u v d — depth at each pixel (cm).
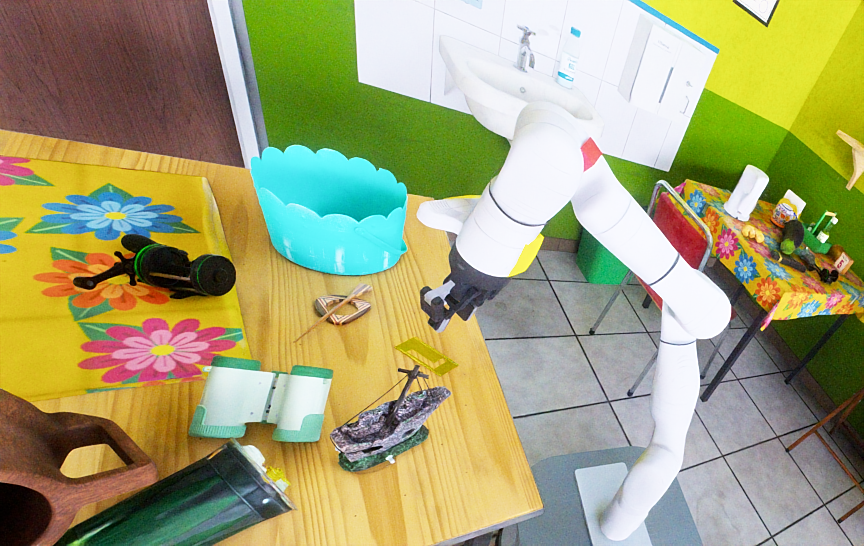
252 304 58.4
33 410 34.7
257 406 47.6
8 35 105.1
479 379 67.8
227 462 38.9
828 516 191.7
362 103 143.0
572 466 114.0
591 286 222.6
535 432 148.3
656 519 115.5
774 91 225.9
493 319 174.2
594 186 47.9
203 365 50.4
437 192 176.1
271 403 48.8
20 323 44.9
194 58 122.6
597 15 158.5
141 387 46.4
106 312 49.3
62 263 50.4
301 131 140.2
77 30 109.5
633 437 168.0
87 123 121.4
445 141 163.9
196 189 65.8
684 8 172.9
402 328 67.3
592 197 47.4
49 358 44.1
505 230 46.7
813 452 218.6
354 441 48.3
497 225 46.2
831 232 237.4
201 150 137.2
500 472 59.3
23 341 44.0
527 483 60.1
